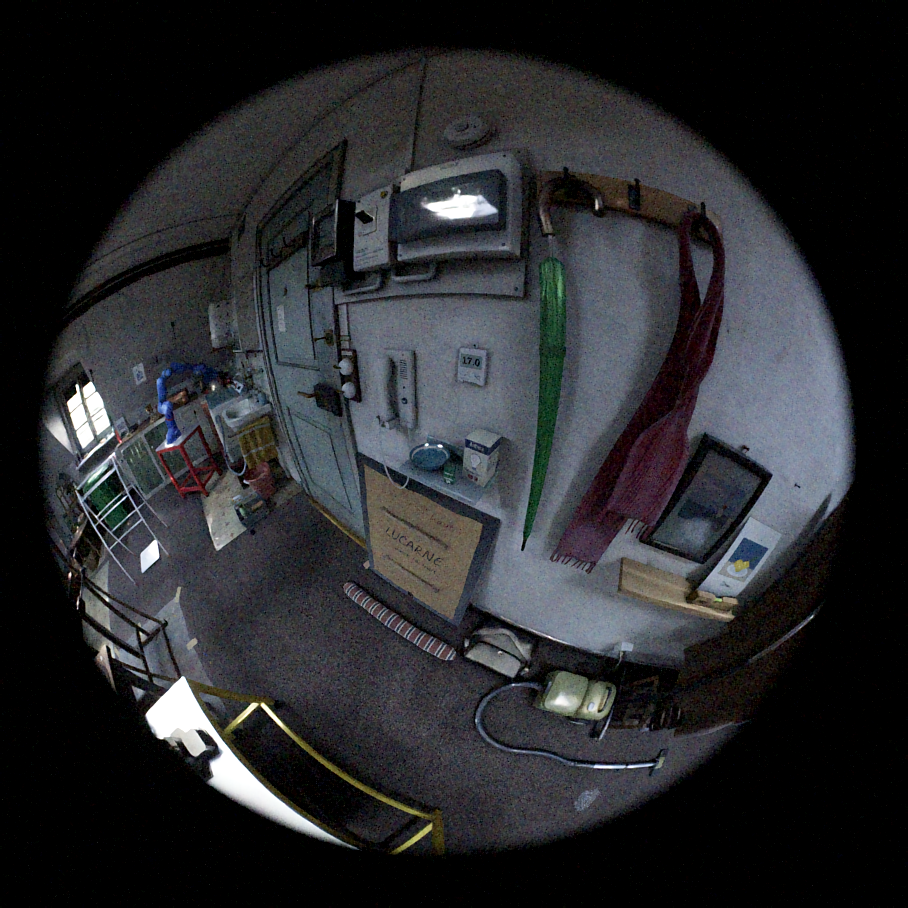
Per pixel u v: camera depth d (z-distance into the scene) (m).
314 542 1.421
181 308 1.081
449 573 0.898
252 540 1.326
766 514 0.174
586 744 0.341
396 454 0.815
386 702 0.652
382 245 0.372
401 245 0.359
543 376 0.376
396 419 0.676
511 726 0.540
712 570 0.314
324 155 0.285
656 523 0.384
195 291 1.100
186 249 0.620
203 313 1.410
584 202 0.198
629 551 0.475
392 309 0.542
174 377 1.598
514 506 0.631
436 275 0.420
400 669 0.816
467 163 0.200
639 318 0.273
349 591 1.104
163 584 0.699
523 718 0.570
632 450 0.336
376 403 0.749
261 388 1.458
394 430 0.761
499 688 0.707
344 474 1.157
